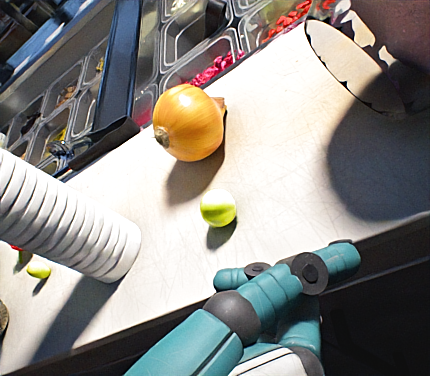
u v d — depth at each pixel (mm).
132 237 386
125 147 511
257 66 416
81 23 980
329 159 299
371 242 256
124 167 487
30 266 457
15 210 304
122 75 674
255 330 135
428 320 505
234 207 319
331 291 415
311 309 159
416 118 270
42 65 1069
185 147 354
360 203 265
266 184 327
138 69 651
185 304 319
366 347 581
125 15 822
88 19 974
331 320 482
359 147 288
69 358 531
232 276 194
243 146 368
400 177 257
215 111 354
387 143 275
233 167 362
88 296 405
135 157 482
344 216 268
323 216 278
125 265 380
